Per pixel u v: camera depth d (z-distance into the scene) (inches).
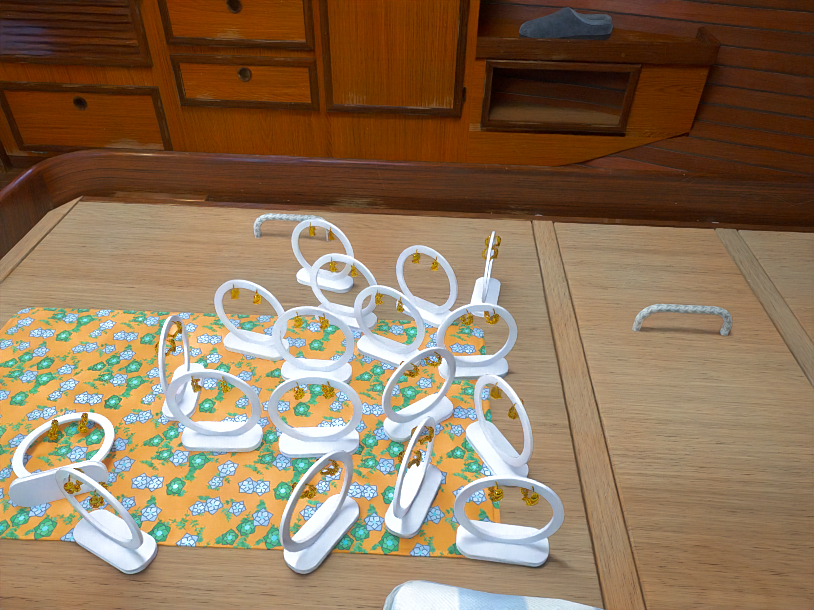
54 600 20.09
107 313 31.27
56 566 20.99
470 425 25.60
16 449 23.95
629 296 33.27
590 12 75.47
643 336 30.74
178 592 20.36
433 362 24.67
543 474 24.21
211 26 67.69
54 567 20.96
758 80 70.98
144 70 73.42
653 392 27.77
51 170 38.72
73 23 70.17
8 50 72.53
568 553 21.65
